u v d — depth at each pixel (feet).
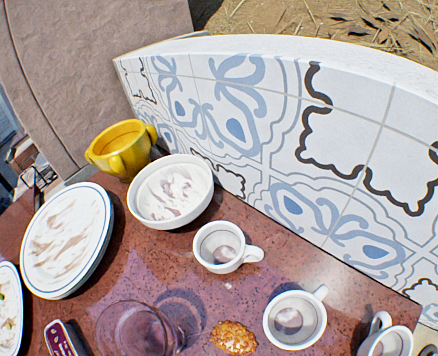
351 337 0.475
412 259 0.424
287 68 0.433
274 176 0.737
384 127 0.339
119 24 1.228
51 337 0.446
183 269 0.816
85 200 1.096
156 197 1.095
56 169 1.343
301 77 0.422
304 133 0.520
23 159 2.797
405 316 0.439
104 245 0.833
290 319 0.581
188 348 0.554
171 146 1.359
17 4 0.468
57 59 1.002
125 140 1.400
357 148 0.422
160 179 1.133
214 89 0.675
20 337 0.367
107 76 1.387
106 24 1.150
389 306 0.508
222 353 0.532
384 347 0.366
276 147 0.636
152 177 1.097
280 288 0.698
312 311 0.533
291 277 0.724
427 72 0.360
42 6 0.662
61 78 1.099
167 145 1.410
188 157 1.097
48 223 1.008
